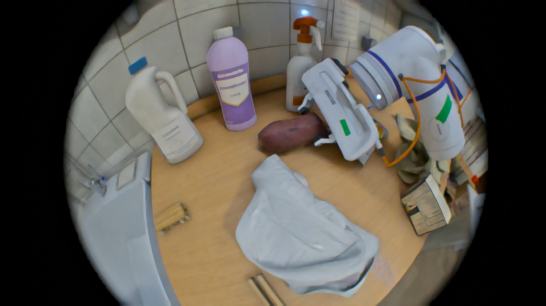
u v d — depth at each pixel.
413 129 0.329
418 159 0.250
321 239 0.147
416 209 0.175
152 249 0.190
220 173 0.275
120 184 0.266
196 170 0.280
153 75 0.143
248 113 0.313
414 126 0.319
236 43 0.184
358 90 0.469
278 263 0.154
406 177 0.245
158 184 0.259
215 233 0.209
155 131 0.207
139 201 0.323
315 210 0.171
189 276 0.156
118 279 0.172
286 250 0.156
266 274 0.171
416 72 0.106
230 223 0.220
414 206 0.180
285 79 0.433
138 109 0.153
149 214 0.249
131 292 0.187
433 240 0.271
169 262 0.164
